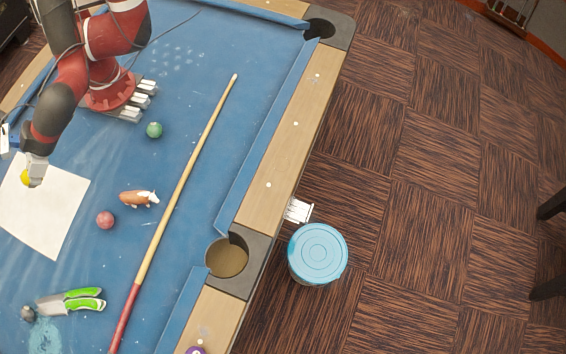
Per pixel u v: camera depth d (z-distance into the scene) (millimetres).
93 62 937
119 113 1106
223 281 886
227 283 885
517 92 2504
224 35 1380
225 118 1181
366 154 2058
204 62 1299
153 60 1289
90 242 939
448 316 1631
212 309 851
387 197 1935
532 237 1878
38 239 917
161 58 1297
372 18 2703
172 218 1001
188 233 984
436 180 2015
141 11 782
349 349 1536
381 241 1810
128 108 1124
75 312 834
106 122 1139
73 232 946
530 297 1673
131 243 953
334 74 1262
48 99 584
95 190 1017
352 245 1788
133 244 952
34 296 830
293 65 1272
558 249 1844
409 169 2035
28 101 1147
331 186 1940
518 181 2072
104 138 1108
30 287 840
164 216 981
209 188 1056
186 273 929
